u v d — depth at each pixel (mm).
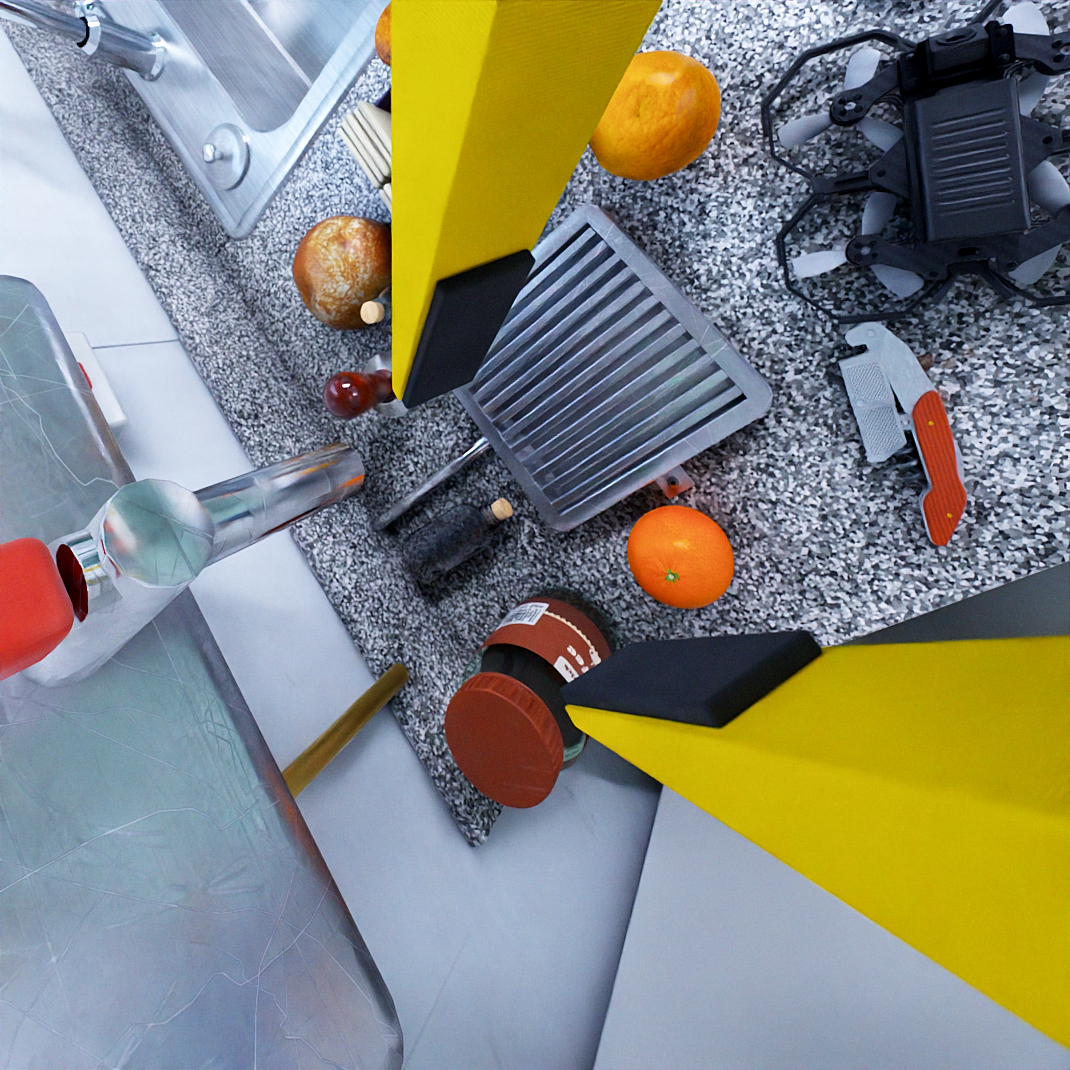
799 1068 276
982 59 265
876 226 314
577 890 444
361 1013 147
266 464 495
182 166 659
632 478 387
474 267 64
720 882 396
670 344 384
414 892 370
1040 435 295
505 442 437
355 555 493
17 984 116
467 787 421
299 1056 135
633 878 484
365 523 525
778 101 344
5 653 100
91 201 595
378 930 344
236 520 145
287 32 773
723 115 360
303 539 475
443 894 380
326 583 464
